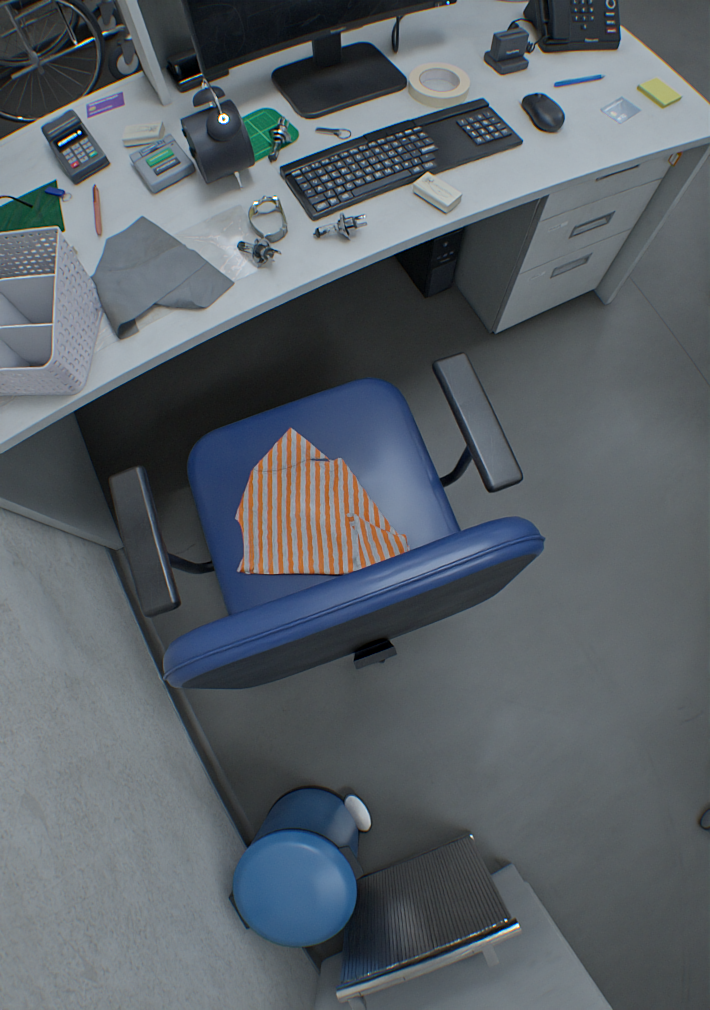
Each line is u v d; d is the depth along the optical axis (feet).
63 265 2.206
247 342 5.308
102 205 2.850
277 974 3.154
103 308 2.547
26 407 2.533
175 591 2.543
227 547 3.231
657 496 4.909
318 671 4.553
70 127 2.848
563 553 4.785
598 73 3.150
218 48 2.496
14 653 2.572
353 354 5.265
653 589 4.697
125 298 2.568
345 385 3.499
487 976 2.843
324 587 1.635
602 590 4.701
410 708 4.475
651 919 3.964
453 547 1.648
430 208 2.804
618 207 3.969
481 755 4.372
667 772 4.296
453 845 4.034
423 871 3.762
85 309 2.463
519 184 2.856
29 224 2.831
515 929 2.606
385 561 1.666
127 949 2.061
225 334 5.334
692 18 6.974
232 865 3.607
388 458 3.359
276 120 2.987
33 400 2.542
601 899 4.032
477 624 4.641
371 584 1.616
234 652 1.569
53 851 2.034
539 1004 2.383
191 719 4.427
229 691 4.510
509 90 3.074
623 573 4.736
